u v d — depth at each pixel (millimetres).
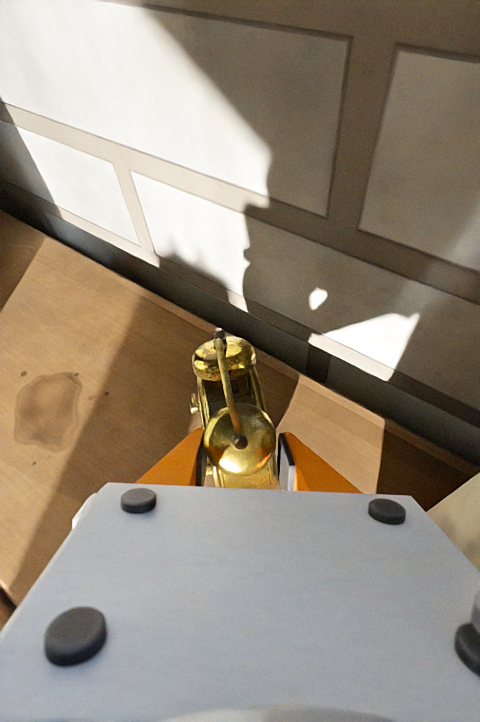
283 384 217
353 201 152
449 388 193
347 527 64
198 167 190
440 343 177
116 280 273
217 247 226
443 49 104
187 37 146
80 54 184
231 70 145
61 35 183
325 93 130
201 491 74
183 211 221
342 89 126
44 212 340
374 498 75
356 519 67
